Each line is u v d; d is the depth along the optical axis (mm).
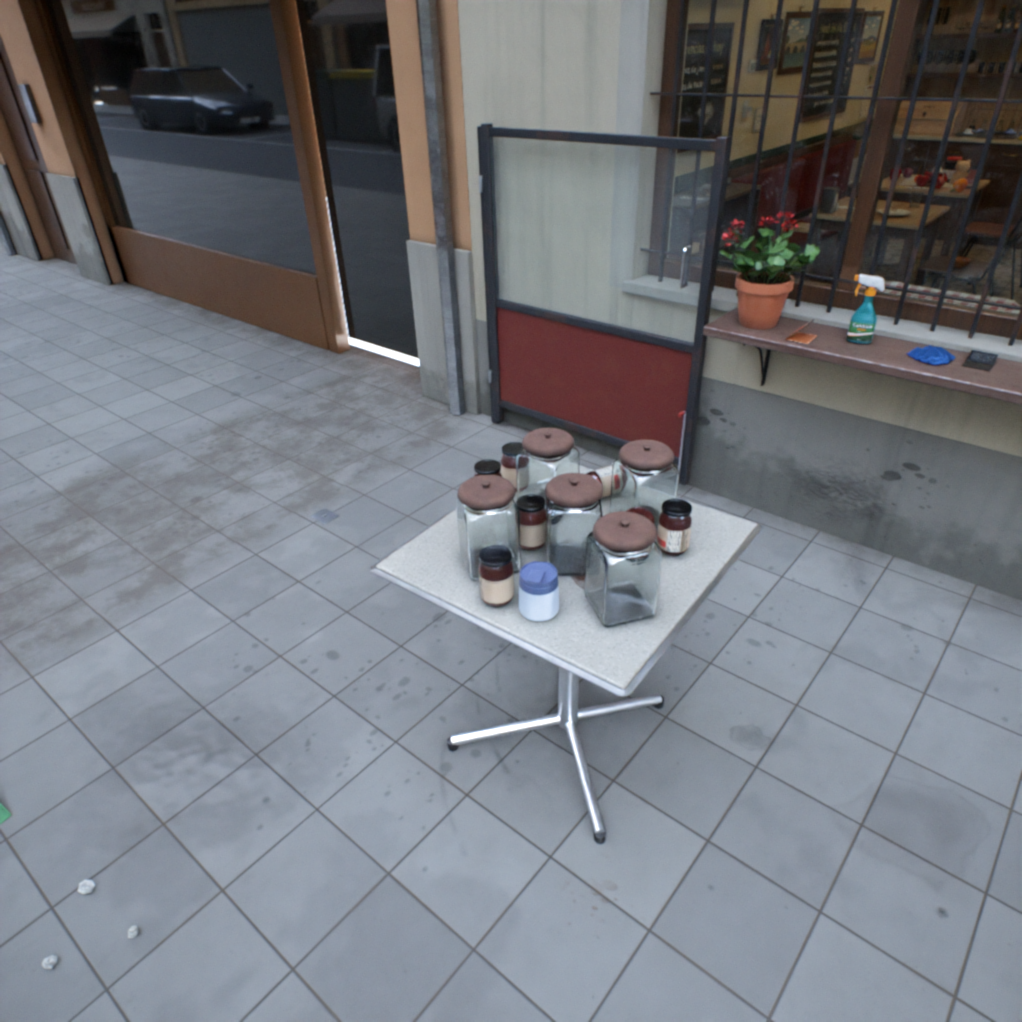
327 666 2527
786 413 2979
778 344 2552
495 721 2303
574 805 2045
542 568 1596
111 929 1795
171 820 2043
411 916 1800
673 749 2194
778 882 1845
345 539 3165
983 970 1661
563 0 2821
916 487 2772
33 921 1817
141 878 1903
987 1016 1584
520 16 2964
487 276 3621
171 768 2189
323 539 3170
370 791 2102
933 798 2031
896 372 2341
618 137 2831
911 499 2804
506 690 2411
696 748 2195
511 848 1943
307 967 1708
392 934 1765
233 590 2893
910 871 1859
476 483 1683
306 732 2289
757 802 2036
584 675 1481
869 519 2950
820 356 2476
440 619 2713
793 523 3168
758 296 2576
